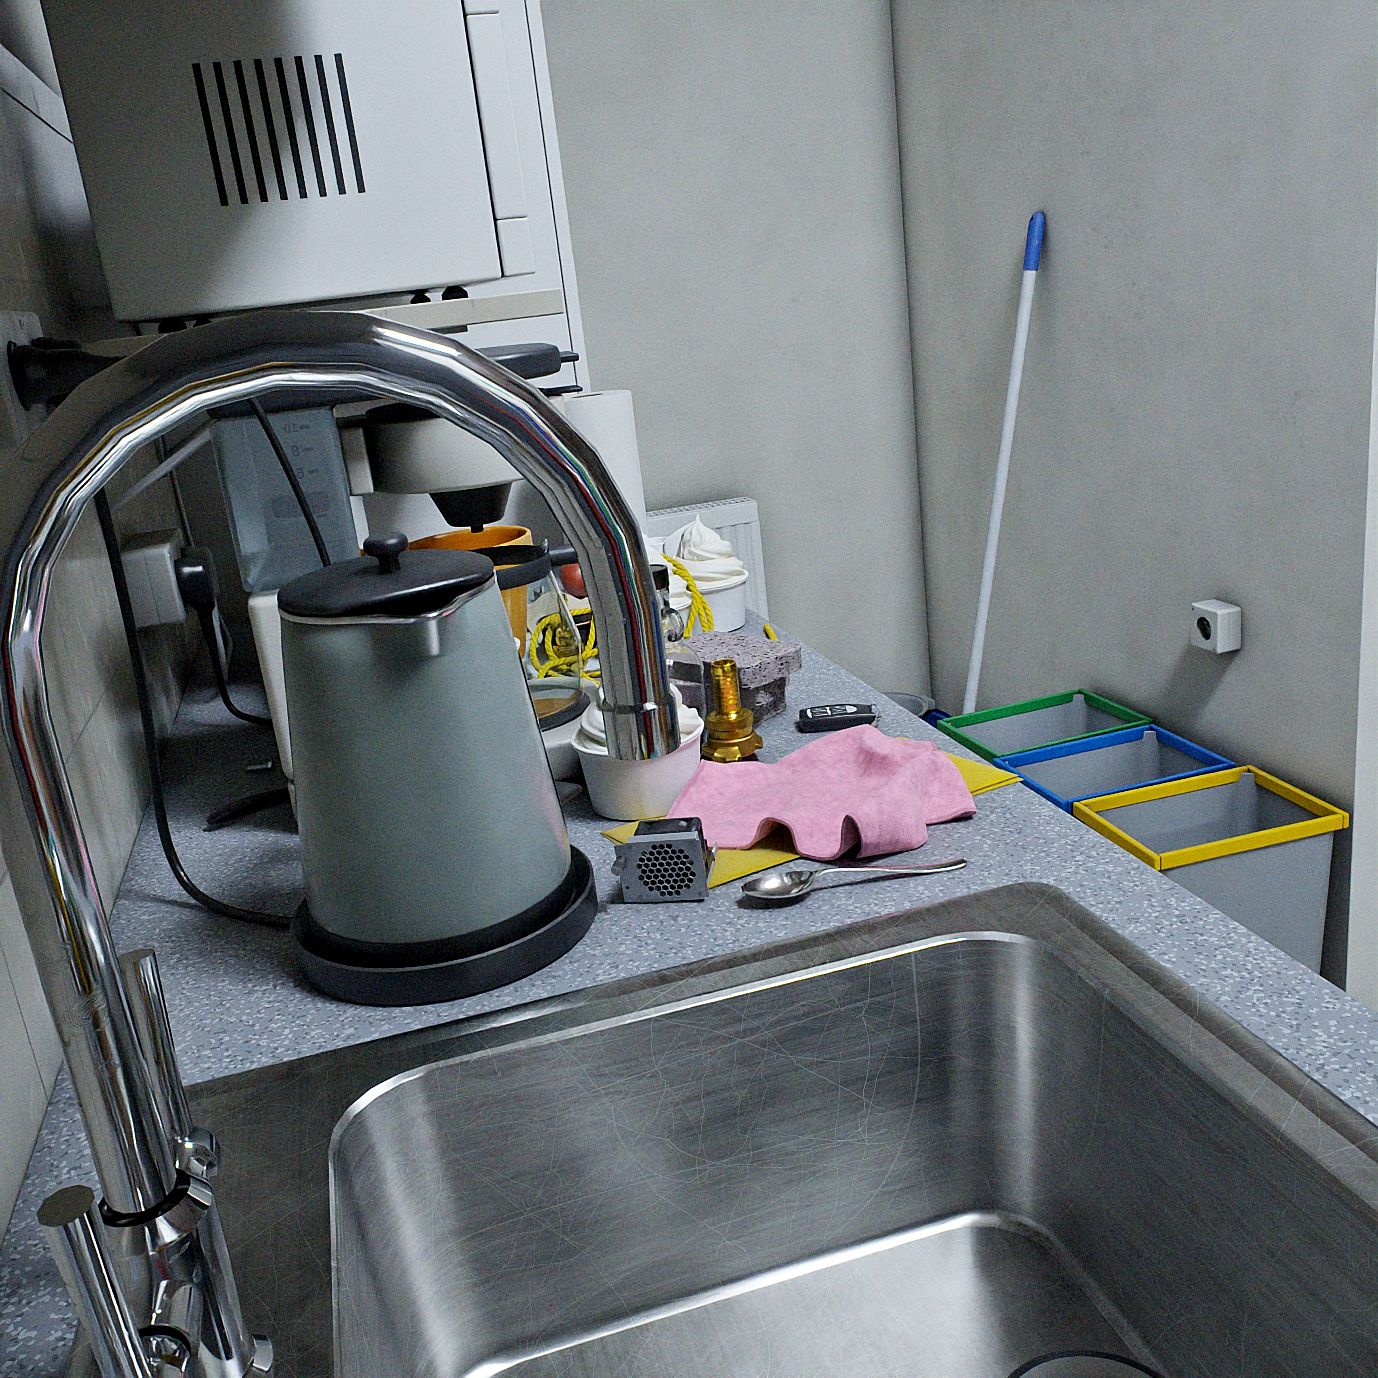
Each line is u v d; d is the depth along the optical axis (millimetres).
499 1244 671
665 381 2814
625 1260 693
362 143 1094
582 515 408
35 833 387
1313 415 1785
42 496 364
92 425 363
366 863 696
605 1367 670
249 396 380
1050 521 2502
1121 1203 648
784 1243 717
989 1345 656
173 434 1660
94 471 368
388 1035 679
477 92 1111
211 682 1408
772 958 706
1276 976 639
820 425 2936
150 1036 491
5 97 1041
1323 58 1653
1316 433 1786
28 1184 591
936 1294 692
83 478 368
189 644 1498
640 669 426
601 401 1604
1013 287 2473
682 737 906
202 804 1045
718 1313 697
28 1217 569
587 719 916
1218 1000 625
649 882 784
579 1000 684
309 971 731
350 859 699
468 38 1102
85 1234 351
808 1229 720
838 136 2780
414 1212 647
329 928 724
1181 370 2039
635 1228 691
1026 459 2545
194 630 1565
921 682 3177
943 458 2890
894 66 2769
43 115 1203
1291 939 1881
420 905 698
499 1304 678
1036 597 2608
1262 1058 572
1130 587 2285
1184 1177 592
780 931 738
